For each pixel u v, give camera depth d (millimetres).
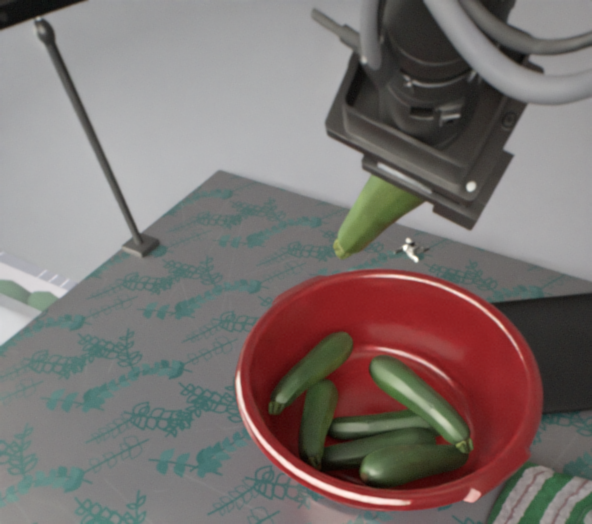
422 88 178
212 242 825
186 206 889
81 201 1404
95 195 1342
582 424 595
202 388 645
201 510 546
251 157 955
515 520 494
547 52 118
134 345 694
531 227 790
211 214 872
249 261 793
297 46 736
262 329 514
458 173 215
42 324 724
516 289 736
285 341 573
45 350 694
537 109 651
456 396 617
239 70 815
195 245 822
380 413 568
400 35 160
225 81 845
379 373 549
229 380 651
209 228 848
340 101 227
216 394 638
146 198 1236
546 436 587
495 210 796
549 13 567
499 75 127
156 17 813
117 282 774
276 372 581
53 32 541
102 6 846
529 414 440
